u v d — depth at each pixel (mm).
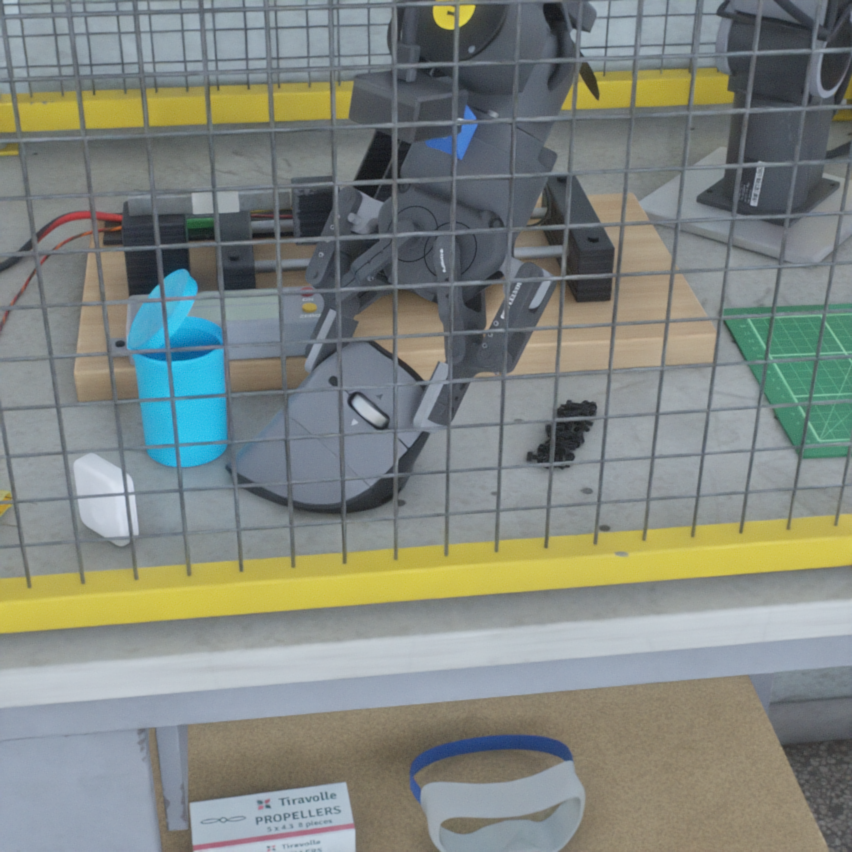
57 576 737
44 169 1222
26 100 1228
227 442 701
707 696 1649
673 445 893
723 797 1524
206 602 737
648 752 1576
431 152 801
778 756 1574
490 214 808
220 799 1460
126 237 968
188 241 1065
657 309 989
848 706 1843
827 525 781
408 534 816
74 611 729
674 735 1597
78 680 729
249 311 925
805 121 1109
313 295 944
